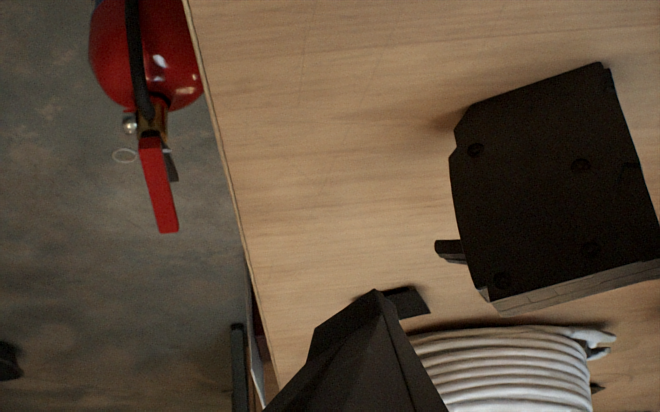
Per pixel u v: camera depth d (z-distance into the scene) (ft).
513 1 0.863
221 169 5.808
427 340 1.629
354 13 0.860
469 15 0.877
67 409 10.216
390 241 1.318
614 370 2.055
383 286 1.467
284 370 1.809
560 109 0.957
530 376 1.579
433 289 1.499
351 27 0.878
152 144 2.735
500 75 0.972
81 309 7.638
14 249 6.533
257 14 0.848
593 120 0.931
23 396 9.658
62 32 4.470
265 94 0.964
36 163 5.529
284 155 1.079
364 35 0.891
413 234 1.305
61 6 4.299
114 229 6.401
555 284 0.870
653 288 1.601
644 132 1.107
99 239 6.517
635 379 2.149
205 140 5.487
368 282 1.446
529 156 0.949
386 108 1.010
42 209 6.047
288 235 1.270
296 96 0.973
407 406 0.261
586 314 1.687
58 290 7.248
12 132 5.204
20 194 5.843
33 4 4.263
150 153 2.741
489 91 0.998
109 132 5.308
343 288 1.459
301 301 1.491
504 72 0.968
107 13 2.844
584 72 0.963
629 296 1.625
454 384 1.563
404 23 0.880
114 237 6.511
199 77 2.919
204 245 6.762
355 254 1.347
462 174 0.985
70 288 7.234
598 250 0.867
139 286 7.320
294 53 0.906
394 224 1.270
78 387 9.525
